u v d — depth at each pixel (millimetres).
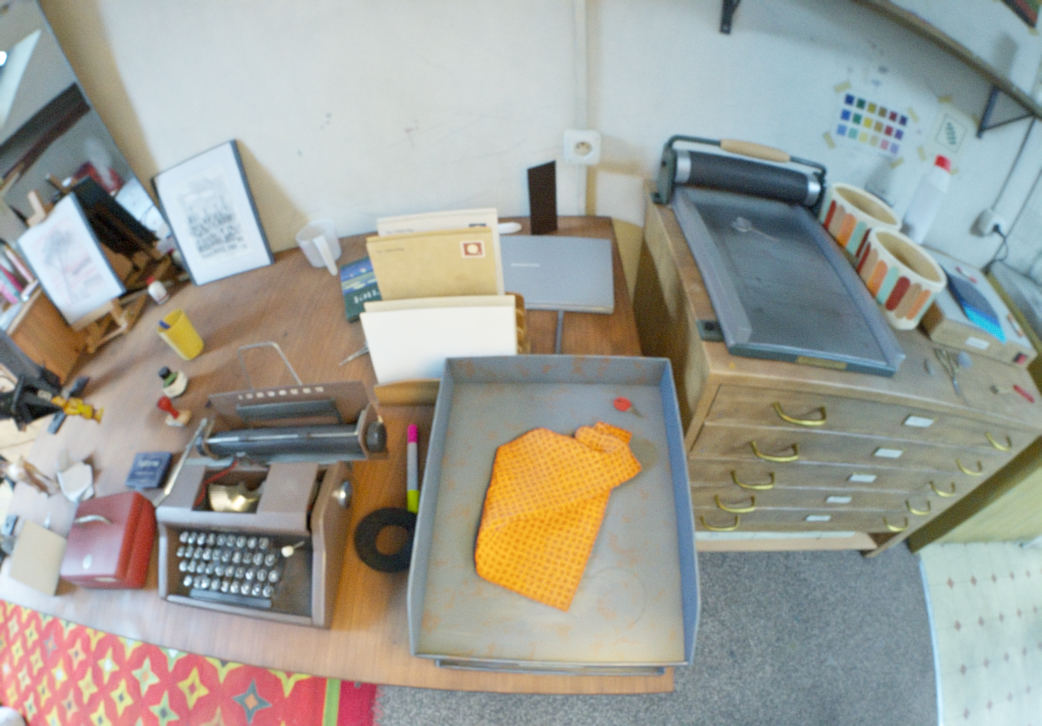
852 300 560
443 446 516
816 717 1068
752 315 548
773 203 690
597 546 459
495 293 564
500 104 653
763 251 614
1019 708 890
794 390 558
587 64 557
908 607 1149
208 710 1220
